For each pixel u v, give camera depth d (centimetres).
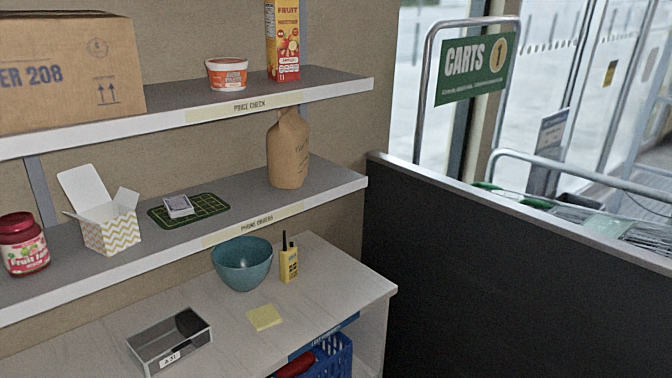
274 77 113.9
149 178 118.0
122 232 93.9
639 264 110.9
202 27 114.1
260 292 132.5
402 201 167.2
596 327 124.1
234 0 117.4
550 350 137.1
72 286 84.1
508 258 139.1
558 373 137.2
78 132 75.9
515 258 137.3
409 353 189.1
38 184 99.1
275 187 125.4
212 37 116.7
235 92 101.7
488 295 149.0
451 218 151.8
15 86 70.4
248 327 119.1
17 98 71.1
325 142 157.8
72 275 86.8
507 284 142.1
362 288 135.2
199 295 130.7
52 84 73.5
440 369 177.1
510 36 196.1
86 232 93.4
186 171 124.6
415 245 168.4
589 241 118.5
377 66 162.9
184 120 87.9
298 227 163.1
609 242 116.3
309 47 139.1
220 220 107.5
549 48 267.4
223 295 130.9
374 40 157.3
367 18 151.6
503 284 143.3
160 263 95.1
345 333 164.0
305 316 123.4
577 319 127.6
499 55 195.2
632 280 113.6
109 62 77.8
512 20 194.0
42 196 100.5
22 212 86.0
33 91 72.2
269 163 122.9
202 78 115.1
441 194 152.2
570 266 124.8
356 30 150.0
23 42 69.2
